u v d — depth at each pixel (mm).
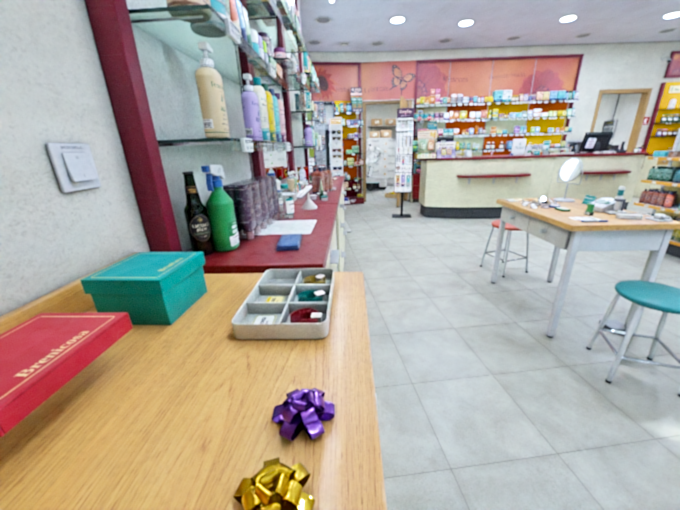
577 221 1670
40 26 492
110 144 637
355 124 6095
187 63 905
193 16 642
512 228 2638
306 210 1433
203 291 605
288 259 792
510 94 5840
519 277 2746
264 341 453
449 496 1043
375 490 250
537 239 3816
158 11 615
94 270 593
